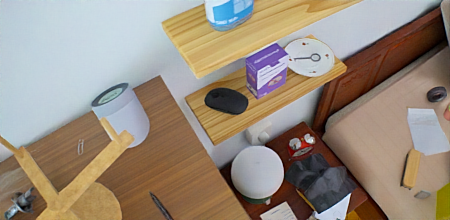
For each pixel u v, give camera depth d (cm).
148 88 61.1
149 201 48.6
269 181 90.9
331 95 113.9
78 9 44.7
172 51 62.9
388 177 107.4
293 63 77.9
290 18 53.6
